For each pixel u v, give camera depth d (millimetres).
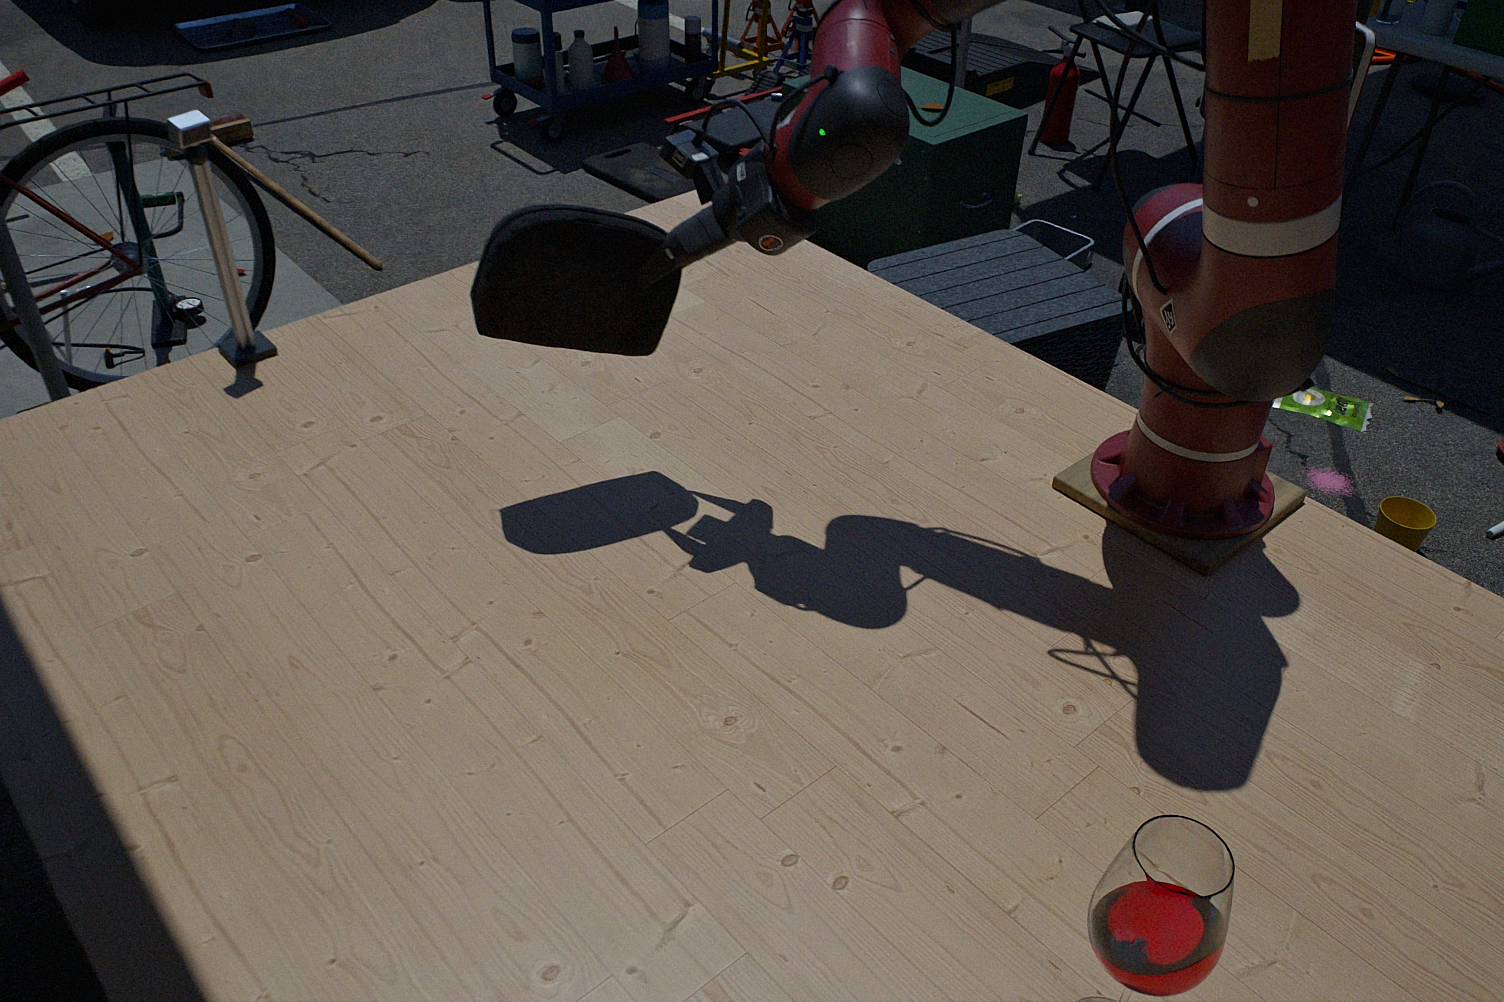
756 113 4420
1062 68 4342
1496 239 3516
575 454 1470
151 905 968
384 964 933
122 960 929
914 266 2651
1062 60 4348
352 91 4776
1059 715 1153
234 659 1186
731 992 922
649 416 1539
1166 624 1256
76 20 5443
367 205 3942
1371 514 2760
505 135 4442
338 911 969
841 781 1085
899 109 1061
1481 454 2962
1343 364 3286
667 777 1084
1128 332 1276
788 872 1008
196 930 952
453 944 948
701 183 1195
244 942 945
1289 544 1365
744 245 1928
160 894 976
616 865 1010
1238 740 1133
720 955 946
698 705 1153
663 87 4883
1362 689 1188
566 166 4227
